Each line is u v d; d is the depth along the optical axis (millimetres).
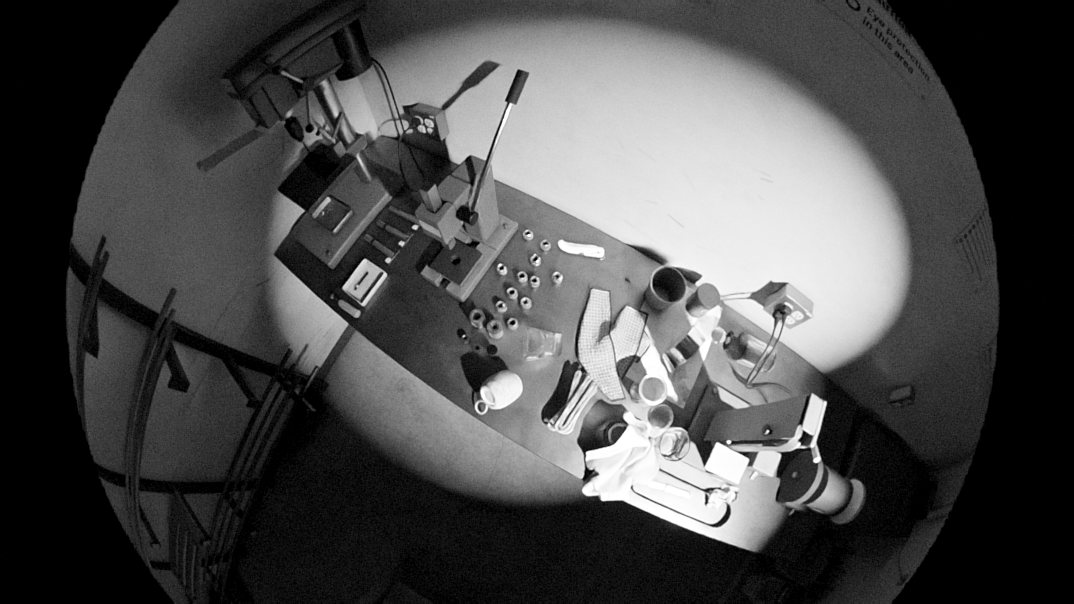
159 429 598
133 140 249
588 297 942
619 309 931
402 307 927
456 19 563
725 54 374
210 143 541
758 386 834
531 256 984
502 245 970
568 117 709
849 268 523
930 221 262
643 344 893
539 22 501
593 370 859
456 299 936
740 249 739
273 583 1140
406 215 1014
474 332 905
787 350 886
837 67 245
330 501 1432
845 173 382
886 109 220
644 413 832
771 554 649
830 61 247
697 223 766
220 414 959
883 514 580
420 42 669
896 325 491
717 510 726
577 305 934
